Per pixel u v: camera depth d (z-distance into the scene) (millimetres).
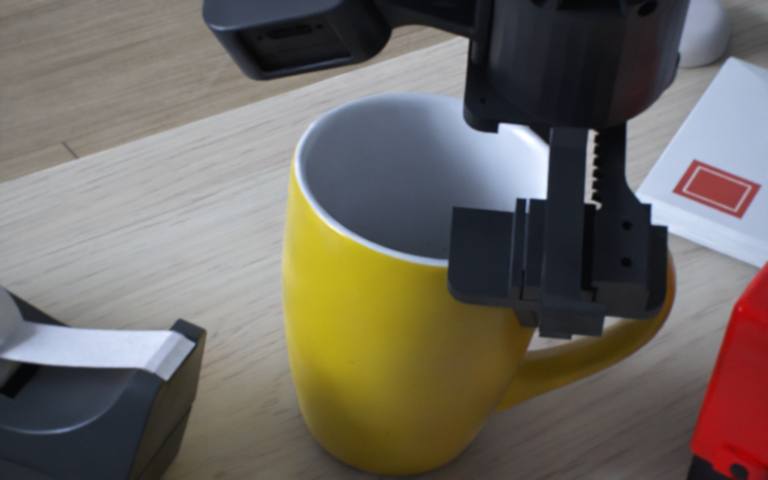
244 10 624
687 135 917
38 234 838
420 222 782
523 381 761
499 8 617
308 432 778
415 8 626
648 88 635
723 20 984
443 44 966
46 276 821
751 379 724
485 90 644
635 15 599
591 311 614
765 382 722
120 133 2077
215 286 829
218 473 758
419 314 700
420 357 713
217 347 805
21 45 2159
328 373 732
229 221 858
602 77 620
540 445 789
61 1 2222
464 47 967
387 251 689
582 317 614
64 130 2069
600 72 618
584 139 640
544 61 618
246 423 778
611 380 819
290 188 718
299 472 763
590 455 788
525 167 749
